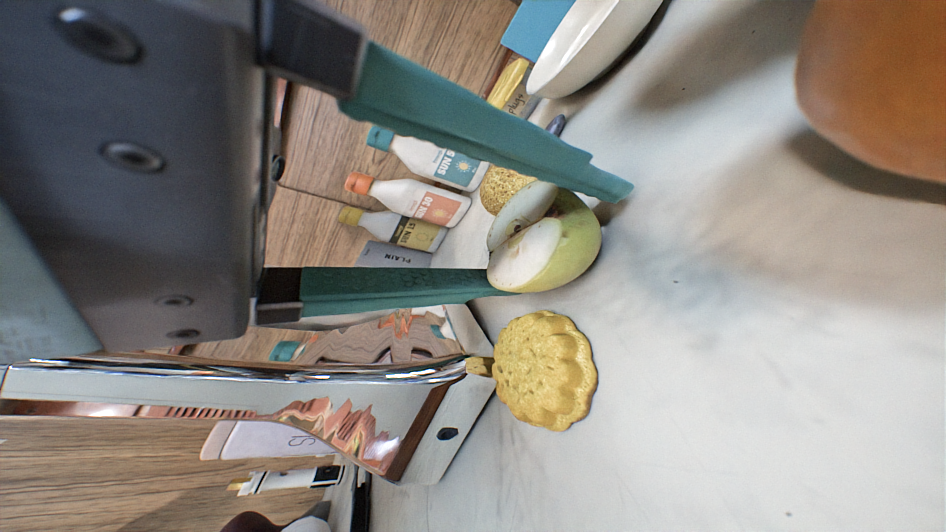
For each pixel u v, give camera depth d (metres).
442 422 0.126
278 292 0.074
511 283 0.098
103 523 0.297
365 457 0.124
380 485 0.211
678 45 0.123
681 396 0.066
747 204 0.071
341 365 0.126
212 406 0.111
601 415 0.082
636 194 0.107
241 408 0.115
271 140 0.057
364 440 0.123
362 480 0.255
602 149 0.141
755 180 0.072
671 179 0.096
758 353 0.058
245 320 0.060
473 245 0.265
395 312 0.184
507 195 0.171
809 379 0.050
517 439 0.107
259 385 0.114
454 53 0.338
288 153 0.375
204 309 0.051
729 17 0.104
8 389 0.091
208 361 0.111
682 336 0.072
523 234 0.107
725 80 0.094
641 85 0.135
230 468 0.373
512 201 0.133
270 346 0.131
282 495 0.367
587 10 0.188
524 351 0.106
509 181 0.168
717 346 0.064
